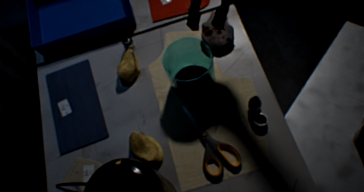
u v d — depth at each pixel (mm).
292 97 1550
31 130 1716
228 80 824
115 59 909
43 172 1610
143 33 946
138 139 753
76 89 886
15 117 1764
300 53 1634
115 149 802
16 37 1992
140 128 813
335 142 807
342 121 824
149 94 847
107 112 847
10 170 1644
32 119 1742
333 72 880
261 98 792
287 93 1562
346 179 770
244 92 804
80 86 887
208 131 779
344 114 830
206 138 757
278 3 1775
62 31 978
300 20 1710
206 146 752
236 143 756
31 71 982
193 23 697
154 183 523
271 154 734
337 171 780
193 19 691
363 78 859
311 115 843
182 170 752
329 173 781
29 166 1635
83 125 838
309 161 799
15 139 1710
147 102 839
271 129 757
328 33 1653
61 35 972
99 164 789
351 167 778
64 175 797
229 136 766
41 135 1694
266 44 1687
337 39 916
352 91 850
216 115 792
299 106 858
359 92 846
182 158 764
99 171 541
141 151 751
